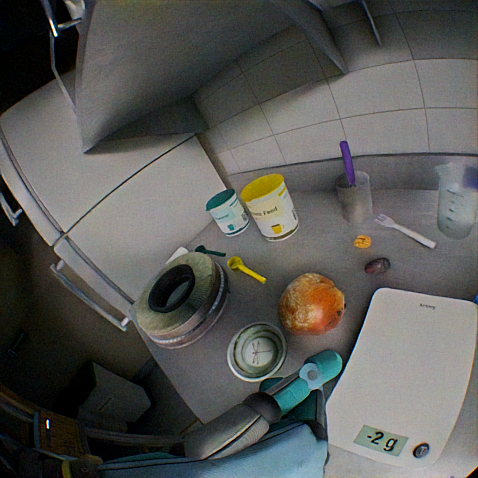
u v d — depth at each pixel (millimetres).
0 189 518
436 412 63
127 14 82
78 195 417
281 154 541
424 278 202
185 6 110
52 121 322
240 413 63
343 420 122
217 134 632
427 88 185
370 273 258
